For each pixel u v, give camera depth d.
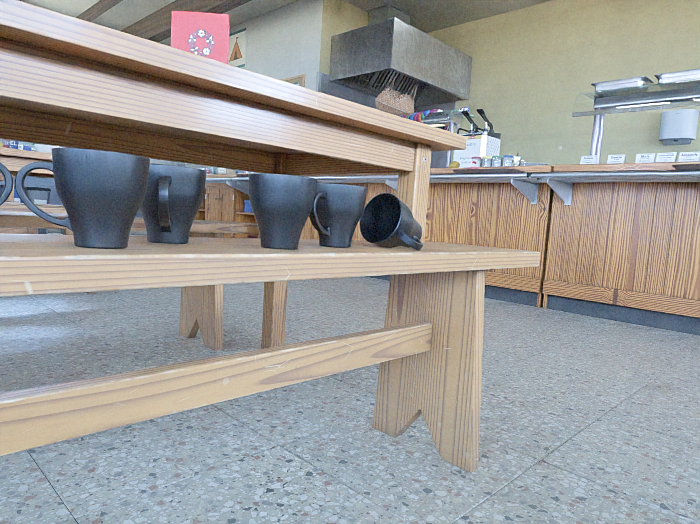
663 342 2.378
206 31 1.076
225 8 5.466
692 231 2.581
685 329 2.647
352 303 2.895
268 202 0.634
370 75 5.930
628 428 1.290
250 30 6.519
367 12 6.041
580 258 2.977
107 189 0.486
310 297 3.009
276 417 1.214
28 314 2.107
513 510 0.881
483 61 6.016
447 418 1.037
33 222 1.304
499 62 5.871
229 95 0.903
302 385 1.453
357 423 1.209
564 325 2.644
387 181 3.591
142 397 0.621
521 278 3.228
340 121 1.080
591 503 0.921
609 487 0.984
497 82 5.895
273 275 0.589
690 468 1.087
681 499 0.955
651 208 2.709
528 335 2.340
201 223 1.649
